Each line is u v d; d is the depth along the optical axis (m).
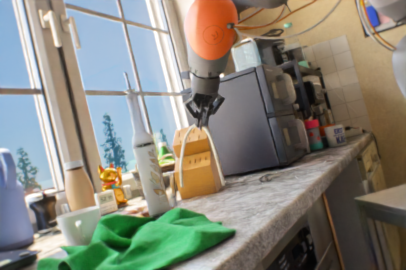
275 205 0.663
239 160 1.303
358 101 2.114
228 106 1.306
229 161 1.323
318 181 0.842
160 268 0.431
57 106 1.217
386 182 2.081
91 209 0.752
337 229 1.547
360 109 2.112
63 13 1.335
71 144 1.228
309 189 0.767
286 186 0.847
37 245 0.822
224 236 0.505
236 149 1.305
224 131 1.323
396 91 2.011
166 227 0.563
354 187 1.498
